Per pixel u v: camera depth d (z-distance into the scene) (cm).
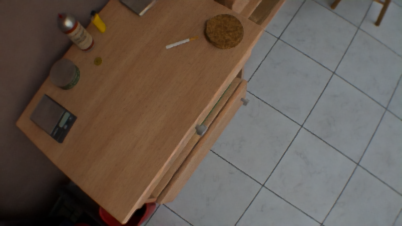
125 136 69.7
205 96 70.5
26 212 106.9
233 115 129.1
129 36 75.9
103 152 69.2
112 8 78.7
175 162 103.2
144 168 67.6
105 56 75.2
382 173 124.7
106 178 67.7
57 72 70.7
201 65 72.4
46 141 71.1
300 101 135.7
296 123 133.5
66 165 69.2
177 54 73.6
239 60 71.9
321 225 122.0
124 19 77.4
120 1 77.8
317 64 139.3
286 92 137.2
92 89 73.3
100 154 69.2
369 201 122.3
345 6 145.8
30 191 102.6
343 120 132.0
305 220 123.2
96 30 77.4
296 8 147.3
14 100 72.8
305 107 134.9
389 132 128.7
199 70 72.1
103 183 67.5
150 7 77.3
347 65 138.0
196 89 71.0
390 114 130.6
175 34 74.9
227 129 135.4
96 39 76.7
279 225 123.7
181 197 129.9
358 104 133.1
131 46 75.2
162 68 73.0
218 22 73.0
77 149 69.9
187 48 73.7
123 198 66.3
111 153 69.0
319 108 134.2
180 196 130.0
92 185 67.5
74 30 65.3
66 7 71.2
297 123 133.5
